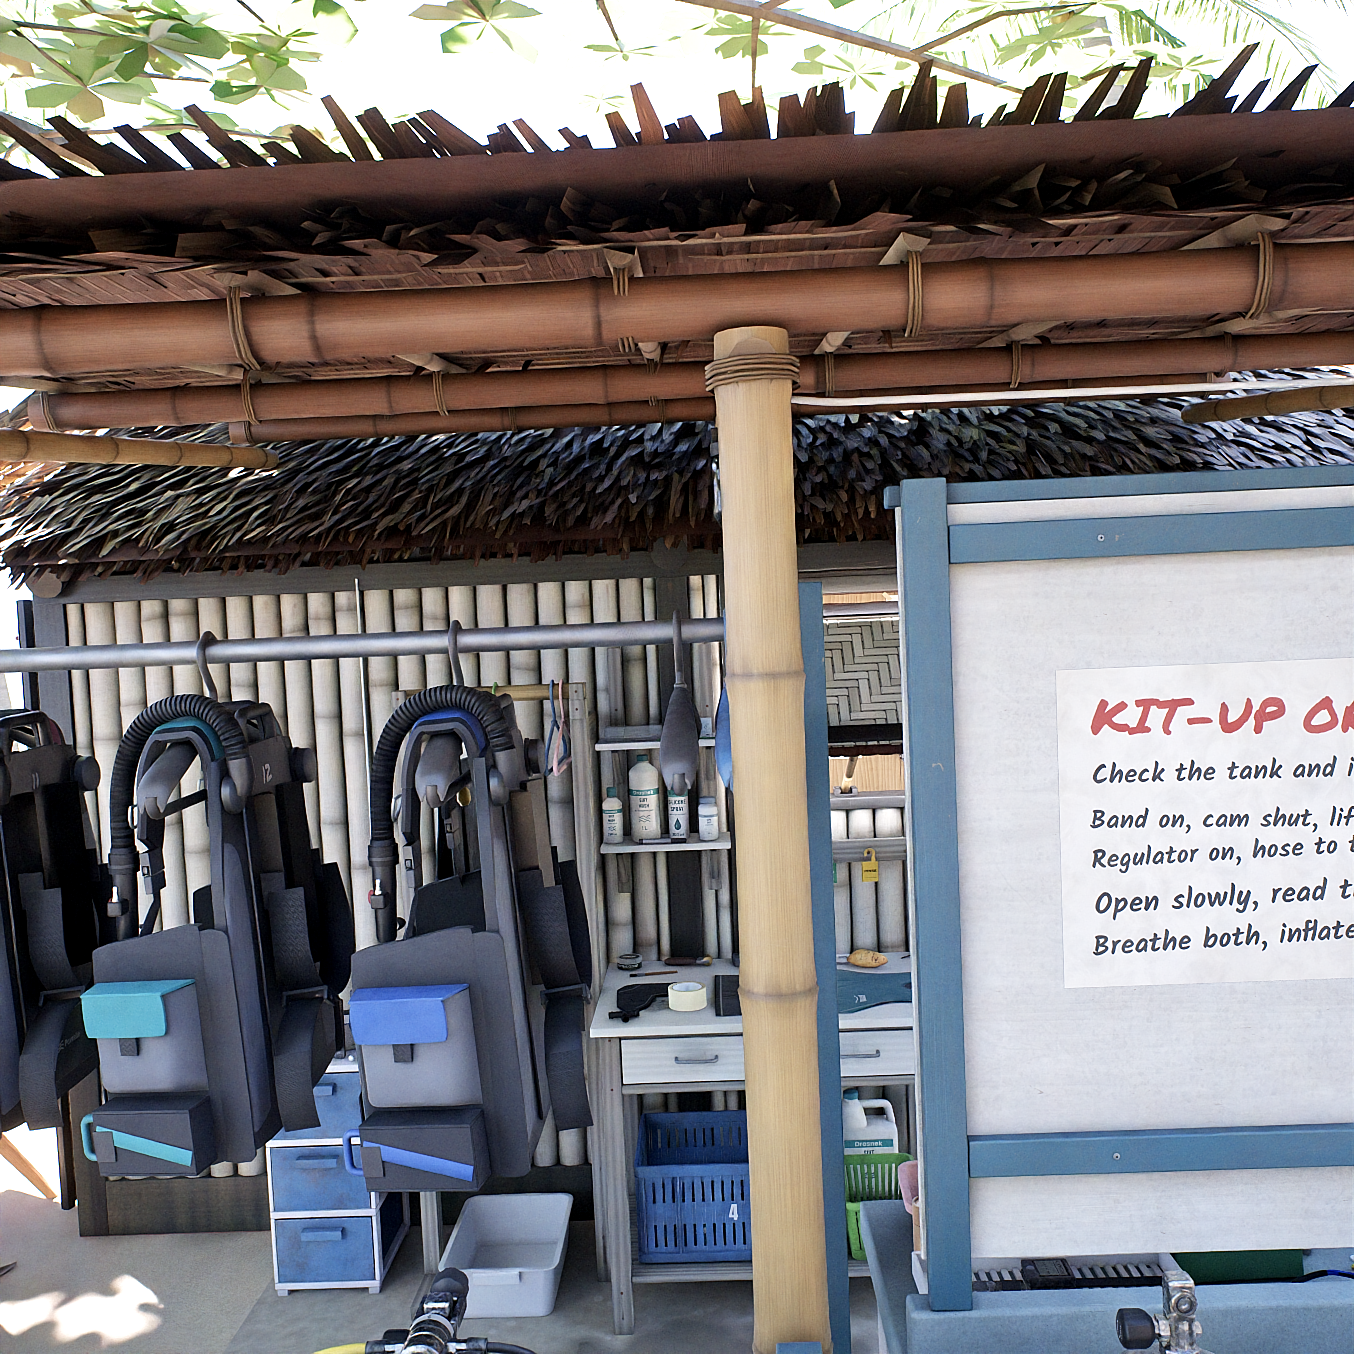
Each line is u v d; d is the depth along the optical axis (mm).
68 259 1494
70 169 1291
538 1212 3808
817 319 1421
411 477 3693
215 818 1693
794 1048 1448
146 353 1440
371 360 2556
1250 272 1394
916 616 1513
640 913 3882
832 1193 1827
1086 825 1548
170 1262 3796
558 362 2774
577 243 1364
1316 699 1532
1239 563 1526
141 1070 1645
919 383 2566
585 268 1552
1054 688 1540
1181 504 1523
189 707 1706
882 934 3875
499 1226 3810
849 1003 3331
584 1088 1679
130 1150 1657
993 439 3873
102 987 1672
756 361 1391
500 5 4907
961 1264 1559
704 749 3806
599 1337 3303
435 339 1433
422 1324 1201
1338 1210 1569
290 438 3694
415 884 1705
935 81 1164
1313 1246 1573
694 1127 3683
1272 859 1545
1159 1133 1554
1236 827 1544
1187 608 1530
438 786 1615
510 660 3861
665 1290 3516
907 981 3496
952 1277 1560
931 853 1530
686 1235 3427
